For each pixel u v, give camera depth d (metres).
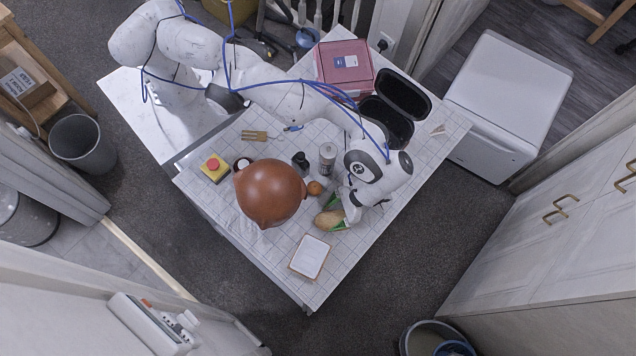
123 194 2.239
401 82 1.332
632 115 1.488
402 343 1.953
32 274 0.462
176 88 1.487
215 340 1.145
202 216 2.147
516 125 1.962
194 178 1.473
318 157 1.516
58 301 0.505
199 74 1.605
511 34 2.659
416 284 2.159
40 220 2.023
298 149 1.522
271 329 2.063
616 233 1.050
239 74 1.134
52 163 1.705
